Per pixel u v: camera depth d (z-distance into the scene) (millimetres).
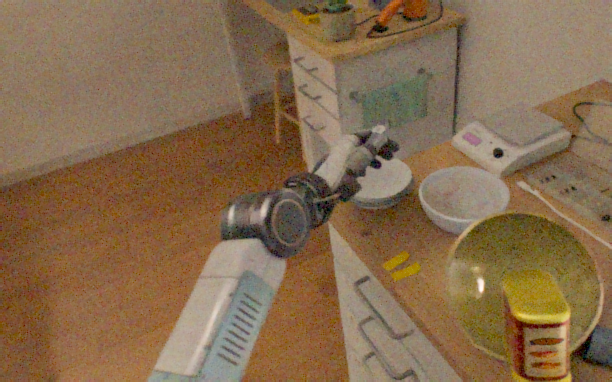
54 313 1702
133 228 2017
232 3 2415
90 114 2358
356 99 1424
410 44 1466
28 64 2136
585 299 597
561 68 1260
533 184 850
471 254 638
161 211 2087
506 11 1353
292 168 2249
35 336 1632
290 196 517
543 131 883
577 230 757
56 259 1912
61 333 1633
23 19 2048
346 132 1515
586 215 781
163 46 2362
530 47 1324
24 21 2053
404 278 712
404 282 706
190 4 2327
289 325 1579
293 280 1726
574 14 1172
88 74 2268
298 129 2510
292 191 522
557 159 899
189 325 453
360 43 1391
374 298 830
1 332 1657
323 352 1493
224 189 2170
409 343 762
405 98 1491
